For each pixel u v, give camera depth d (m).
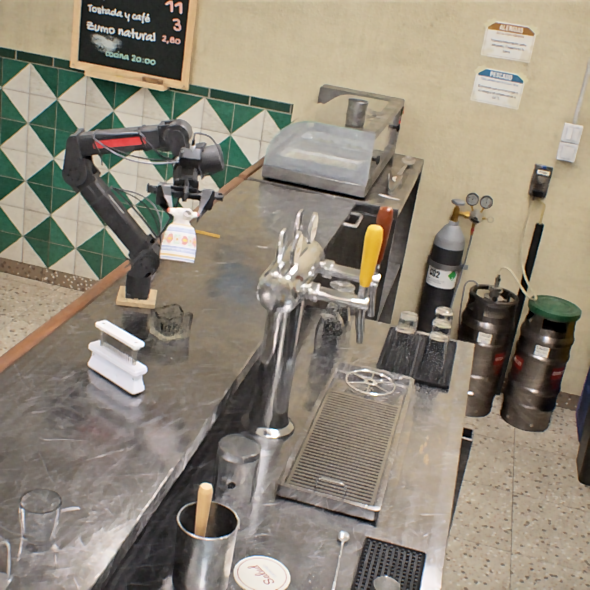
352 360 2.481
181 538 1.515
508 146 4.087
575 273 4.200
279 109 4.280
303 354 2.471
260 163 3.666
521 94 3.999
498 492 3.650
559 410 4.391
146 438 1.700
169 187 2.040
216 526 1.597
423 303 4.268
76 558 1.371
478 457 3.877
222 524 1.590
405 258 4.370
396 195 3.534
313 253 1.995
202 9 4.214
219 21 4.214
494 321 4.023
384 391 2.279
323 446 1.999
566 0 3.837
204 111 4.371
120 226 2.177
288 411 2.175
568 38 3.883
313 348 2.515
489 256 4.270
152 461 1.634
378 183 3.662
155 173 4.534
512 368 4.154
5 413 1.708
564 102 3.970
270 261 2.661
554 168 4.070
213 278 2.476
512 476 3.776
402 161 4.029
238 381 1.998
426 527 1.828
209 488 1.483
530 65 3.954
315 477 1.883
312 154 3.573
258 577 1.613
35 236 4.812
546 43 3.910
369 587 1.618
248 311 2.307
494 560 3.240
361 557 1.700
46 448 1.623
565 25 3.869
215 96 4.333
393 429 2.111
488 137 4.095
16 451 1.601
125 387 1.843
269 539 1.720
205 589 1.532
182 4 4.214
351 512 1.818
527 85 3.984
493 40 3.955
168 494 1.803
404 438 2.138
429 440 2.147
